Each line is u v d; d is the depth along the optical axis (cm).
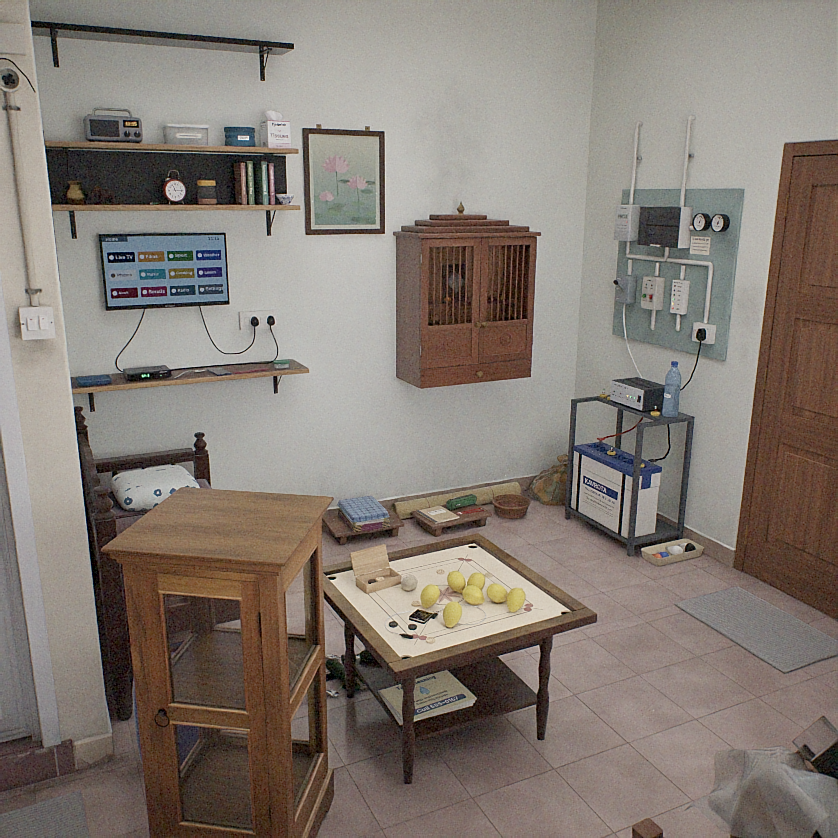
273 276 415.2
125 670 284.6
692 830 241.5
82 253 373.9
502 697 279.0
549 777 263.2
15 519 237.1
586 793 256.2
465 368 441.0
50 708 255.3
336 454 455.3
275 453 439.2
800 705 301.3
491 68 439.6
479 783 260.3
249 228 404.1
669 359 437.4
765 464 387.3
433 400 474.2
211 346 410.1
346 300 435.7
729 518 411.2
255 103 391.0
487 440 497.6
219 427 422.2
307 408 440.9
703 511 427.0
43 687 252.7
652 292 432.1
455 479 494.3
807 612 369.0
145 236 378.1
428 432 478.0
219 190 392.8
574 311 502.6
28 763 256.5
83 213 370.1
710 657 332.4
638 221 443.5
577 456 458.4
